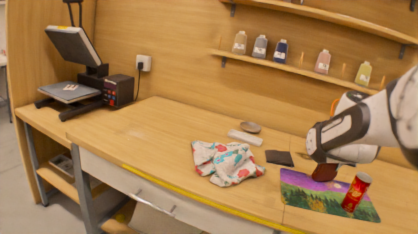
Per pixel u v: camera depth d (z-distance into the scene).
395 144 0.268
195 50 1.161
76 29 0.897
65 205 1.307
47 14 1.018
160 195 0.651
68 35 0.916
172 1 1.128
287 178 0.711
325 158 0.457
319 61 0.891
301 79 1.010
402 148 0.140
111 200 1.469
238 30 1.053
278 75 1.045
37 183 1.171
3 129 1.922
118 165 0.675
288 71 1.022
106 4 1.284
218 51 1.013
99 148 0.695
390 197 0.655
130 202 1.214
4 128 1.944
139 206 1.184
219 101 1.193
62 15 1.113
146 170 0.640
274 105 1.093
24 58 0.970
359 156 0.434
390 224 0.522
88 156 0.736
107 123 0.872
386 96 0.268
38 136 1.175
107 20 1.314
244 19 1.027
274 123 1.117
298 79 1.015
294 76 1.018
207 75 1.177
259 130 1.020
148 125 0.925
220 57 1.124
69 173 1.186
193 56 1.175
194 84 1.218
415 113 0.123
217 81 1.166
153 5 1.173
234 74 1.123
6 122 2.063
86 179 0.847
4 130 1.911
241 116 1.172
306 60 0.977
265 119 1.129
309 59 0.971
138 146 0.756
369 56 0.862
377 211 0.580
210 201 0.579
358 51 0.876
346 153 0.440
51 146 1.288
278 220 0.526
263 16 0.991
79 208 1.321
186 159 0.735
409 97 0.133
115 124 0.878
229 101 1.173
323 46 0.931
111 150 0.699
